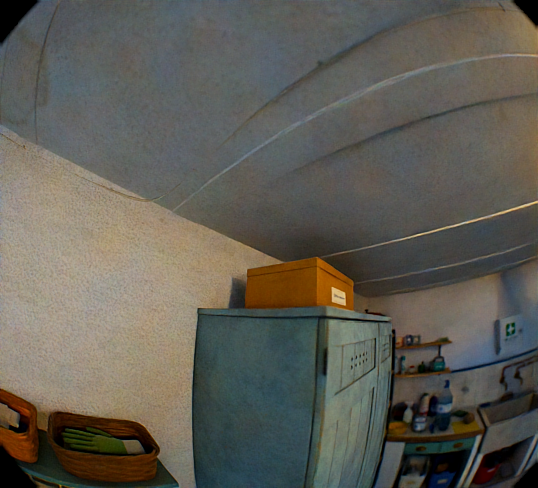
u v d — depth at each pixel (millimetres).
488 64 125
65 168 405
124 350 472
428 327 1753
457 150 352
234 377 495
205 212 712
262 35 212
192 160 484
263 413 397
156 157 465
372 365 607
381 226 745
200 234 804
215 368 554
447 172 429
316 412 329
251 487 301
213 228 841
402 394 1617
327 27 190
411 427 1143
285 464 299
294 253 1056
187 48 221
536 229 540
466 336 1415
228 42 221
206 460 428
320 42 217
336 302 685
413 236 790
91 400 323
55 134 304
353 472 388
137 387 459
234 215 738
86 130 333
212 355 582
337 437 350
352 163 470
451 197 520
